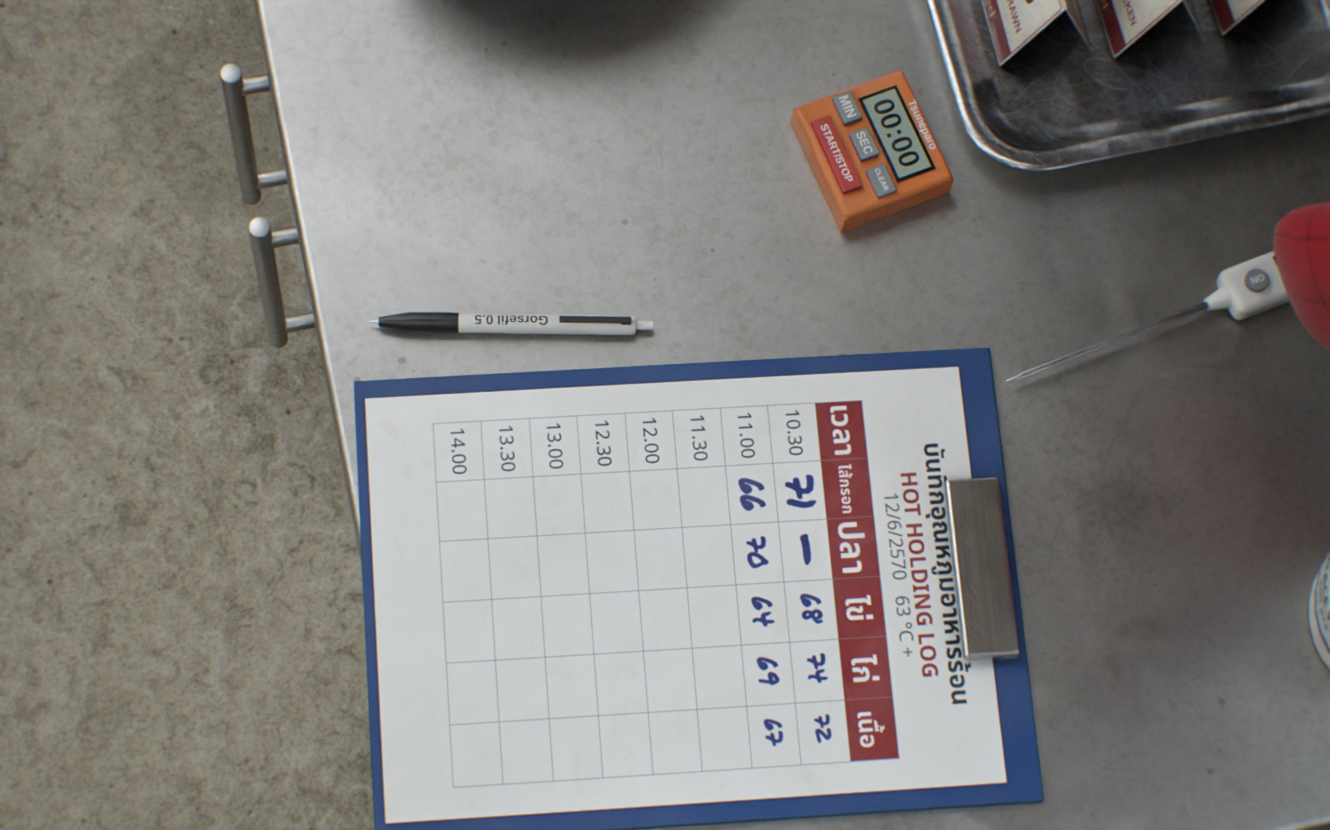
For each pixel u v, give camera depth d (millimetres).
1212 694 1455
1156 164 1547
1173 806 1435
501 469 1464
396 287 1497
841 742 1430
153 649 2309
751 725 1430
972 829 1425
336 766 2288
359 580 2338
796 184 1530
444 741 1418
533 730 1422
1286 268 1400
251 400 2381
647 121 1536
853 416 1485
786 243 1518
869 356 1497
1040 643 1457
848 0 1567
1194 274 1528
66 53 2470
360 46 1540
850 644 1446
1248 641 1465
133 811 2266
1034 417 1496
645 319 1500
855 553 1462
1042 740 1441
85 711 2289
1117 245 1530
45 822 2259
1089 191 1539
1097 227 1533
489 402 1475
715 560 1456
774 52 1554
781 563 1457
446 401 1474
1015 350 1507
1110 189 1540
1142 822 1431
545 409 1476
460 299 1497
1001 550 1460
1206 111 1552
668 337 1497
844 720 1434
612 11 1555
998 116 1548
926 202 1531
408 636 1433
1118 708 1449
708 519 1462
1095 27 1570
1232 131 1535
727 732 1428
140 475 2354
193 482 2355
